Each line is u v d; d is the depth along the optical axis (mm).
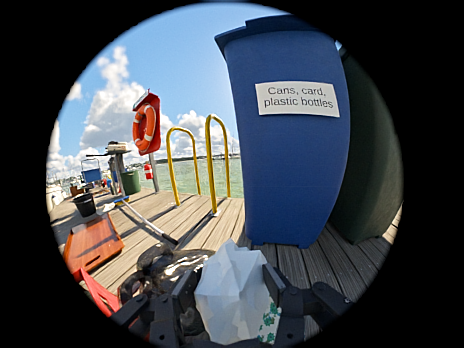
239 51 179
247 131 278
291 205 293
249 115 258
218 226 581
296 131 223
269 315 121
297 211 289
